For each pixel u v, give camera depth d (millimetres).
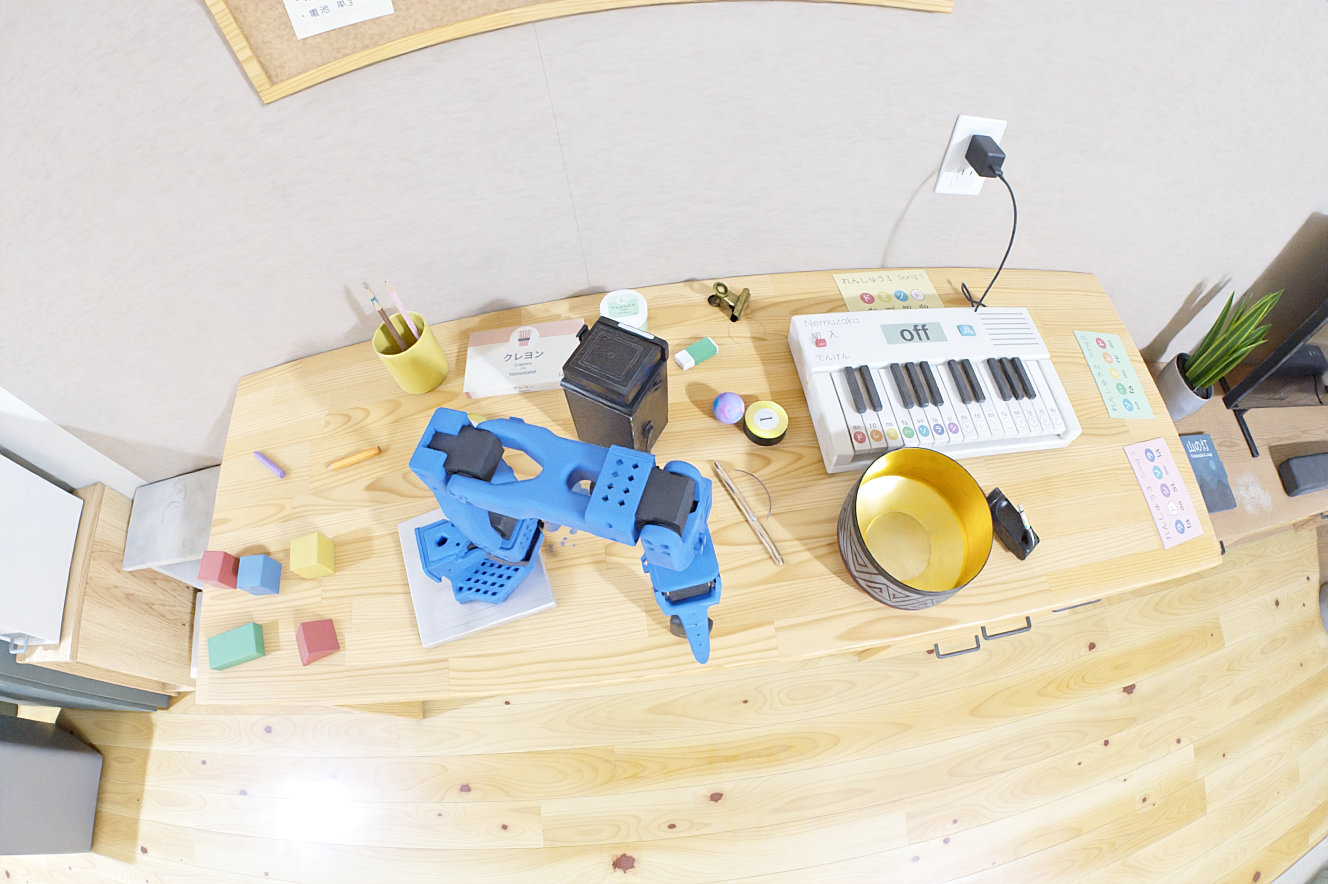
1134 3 254
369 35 367
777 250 683
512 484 366
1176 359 768
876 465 553
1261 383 639
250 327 710
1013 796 1045
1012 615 532
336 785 1281
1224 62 255
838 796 1124
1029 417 556
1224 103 305
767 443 630
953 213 600
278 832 1255
